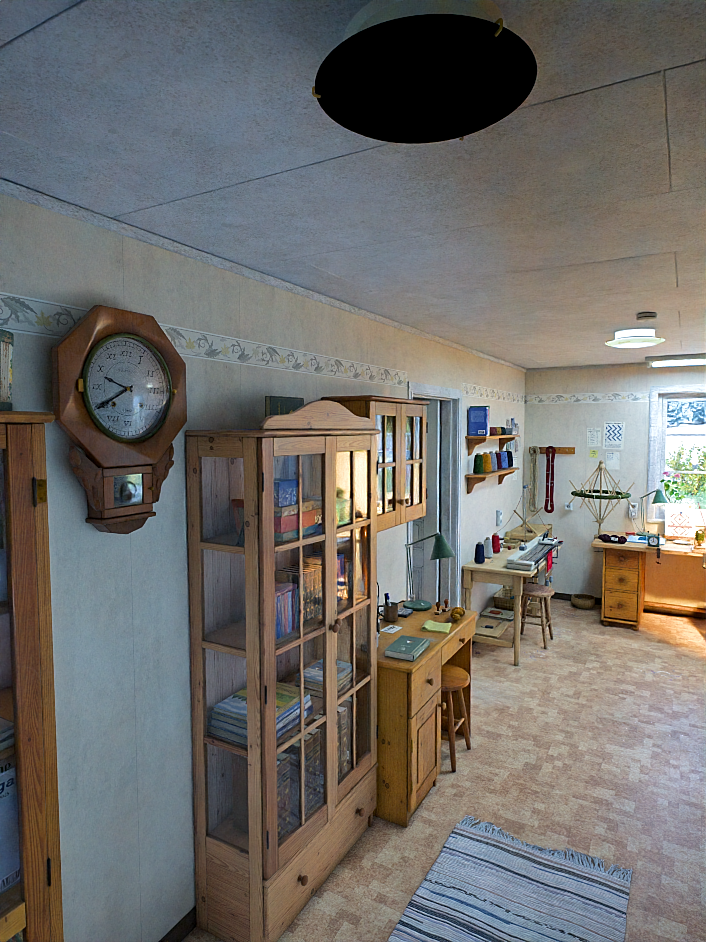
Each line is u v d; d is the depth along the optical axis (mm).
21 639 1187
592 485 5902
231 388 2206
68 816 1665
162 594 1942
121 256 1764
